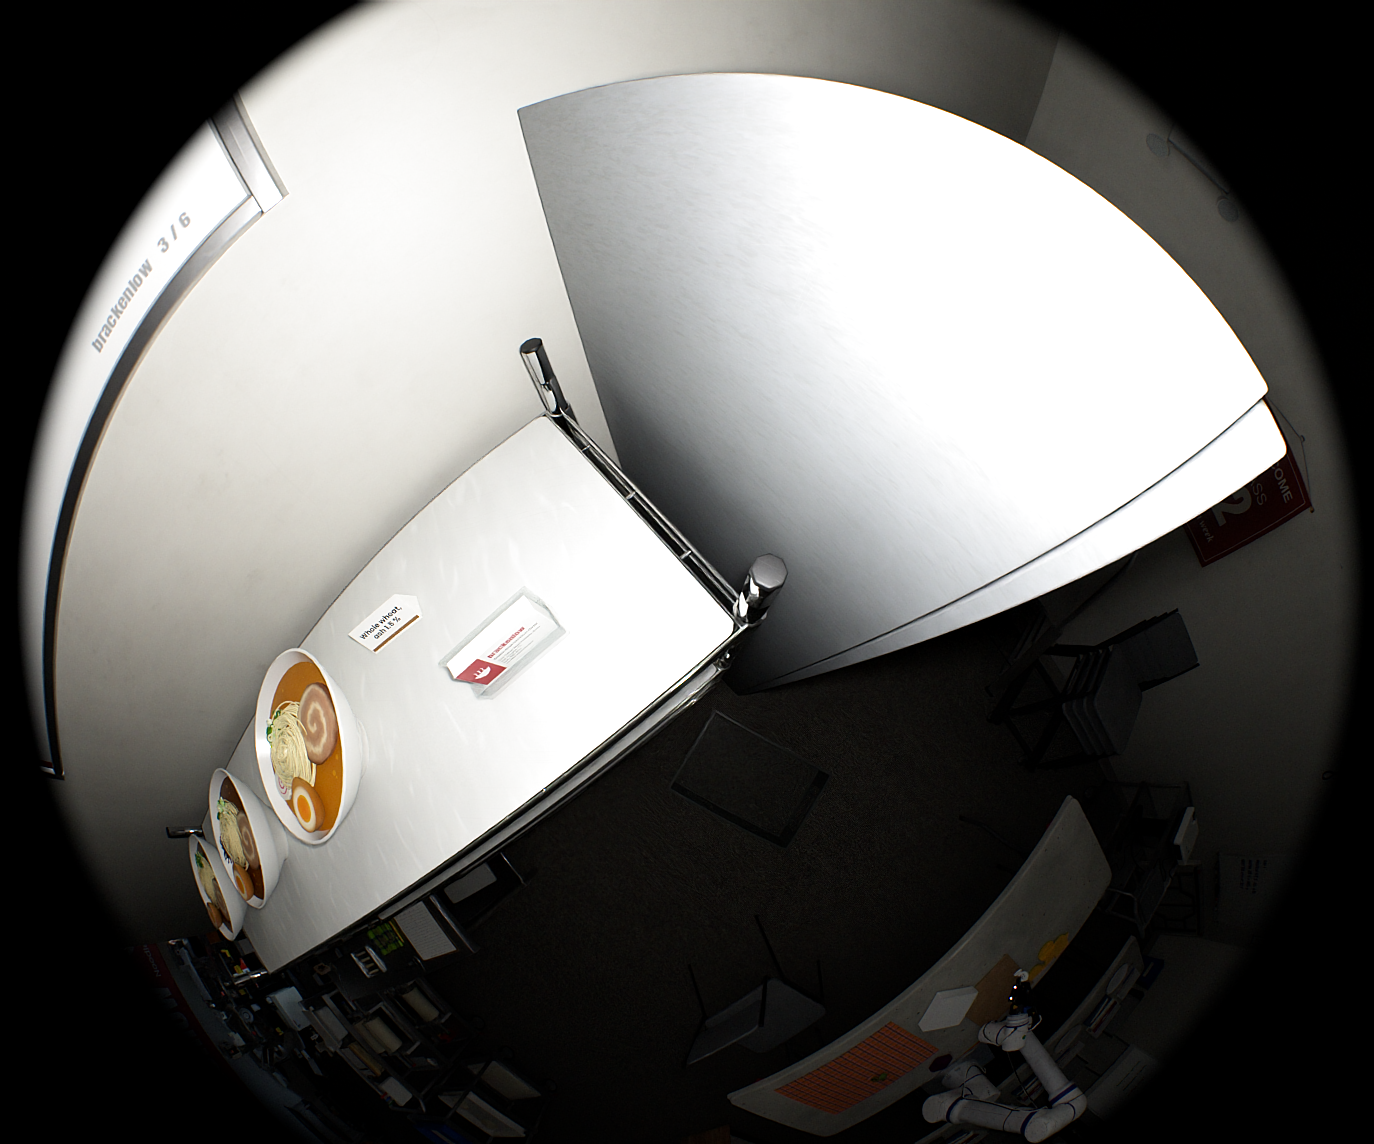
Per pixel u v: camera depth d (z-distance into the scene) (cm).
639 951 135.6
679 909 143.6
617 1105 87.3
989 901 129.5
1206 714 59.3
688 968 131.9
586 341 36.0
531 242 24.1
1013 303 6.8
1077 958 92.3
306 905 21.4
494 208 18.8
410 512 39.1
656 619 32.7
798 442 22.1
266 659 30.7
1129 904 95.5
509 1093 73.8
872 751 164.0
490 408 37.3
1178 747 78.8
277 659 23.8
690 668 31.4
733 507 37.0
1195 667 62.7
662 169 11.7
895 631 27.3
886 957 126.4
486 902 126.3
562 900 144.5
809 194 9.0
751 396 22.5
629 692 31.0
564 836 155.5
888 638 28.7
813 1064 59.5
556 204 19.2
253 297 9.0
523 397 39.5
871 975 123.2
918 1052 54.5
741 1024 71.6
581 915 142.0
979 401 10.6
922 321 10.2
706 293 18.0
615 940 137.6
